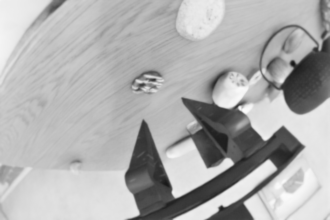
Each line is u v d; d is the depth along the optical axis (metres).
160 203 0.080
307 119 0.708
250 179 0.697
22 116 0.108
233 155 0.106
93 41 0.105
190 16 0.125
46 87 0.108
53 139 0.173
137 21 0.111
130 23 0.110
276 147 0.079
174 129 0.422
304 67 0.166
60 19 0.071
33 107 0.112
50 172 1.032
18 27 0.115
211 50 0.200
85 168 0.331
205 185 0.083
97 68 0.131
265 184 0.061
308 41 0.385
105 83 0.154
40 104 0.117
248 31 0.196
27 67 0.079
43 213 0.897
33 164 0.184
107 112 0.200
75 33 0.088
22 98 0.095
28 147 0.147
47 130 0.152
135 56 0.146
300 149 0.070
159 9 0.110
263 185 0.060
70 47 0.095
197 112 0.128
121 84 0.170
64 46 0.091
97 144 0.262
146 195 0.084
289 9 0.179
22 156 0.150
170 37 0.147
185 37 0.153
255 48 0.254
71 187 0.925
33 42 0.069
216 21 0.145
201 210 0.699
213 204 0.697
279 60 0.340
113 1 0.084
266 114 0.794
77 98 0.146
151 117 0.287
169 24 0.131
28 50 0.070
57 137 0.176
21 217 0.944
